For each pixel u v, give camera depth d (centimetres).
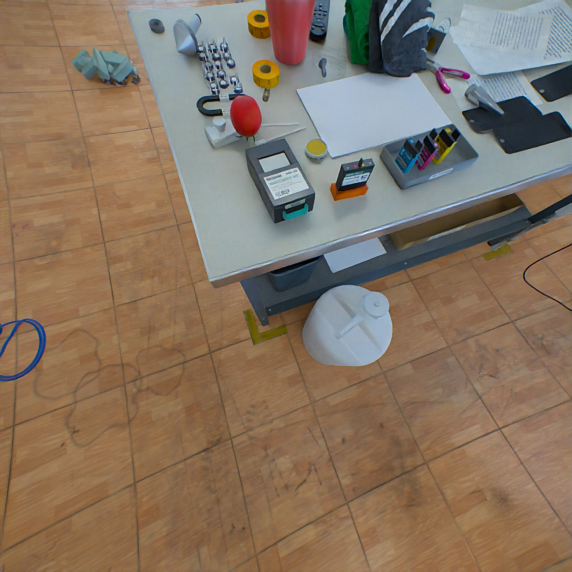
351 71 54.5
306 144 45.2
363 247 106.4
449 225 112.7
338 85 52.3
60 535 87.9
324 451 98.9
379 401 106.4
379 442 101.2
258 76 49.9
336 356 73.7
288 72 53.3
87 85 158.2
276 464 96.6
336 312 79.0
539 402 110.6
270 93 51.0
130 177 138.4
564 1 63.5
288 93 51.3
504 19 61.4
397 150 47.2
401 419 104.6
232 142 46.0
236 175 43.5
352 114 49.8
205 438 98.1
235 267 37.5
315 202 42.6
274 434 99.9
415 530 93.0
